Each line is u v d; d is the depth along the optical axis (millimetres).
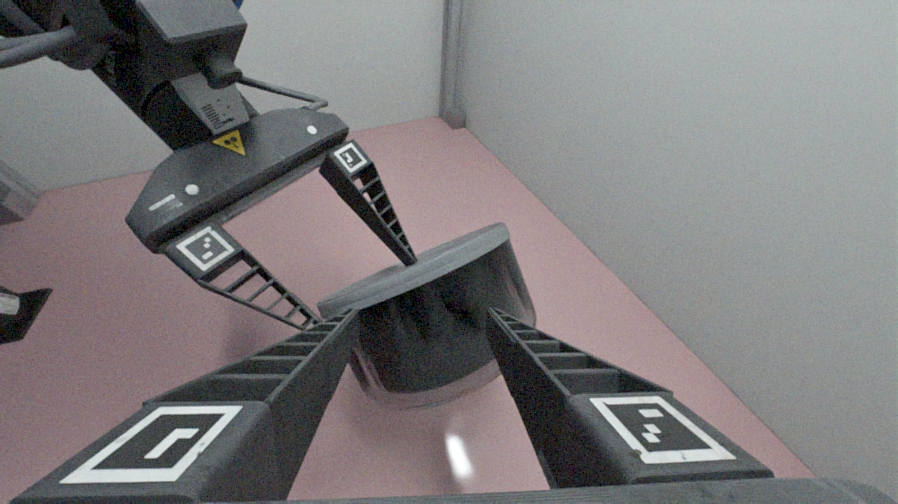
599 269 468
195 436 54
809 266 261
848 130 218
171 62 123
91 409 309
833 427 280
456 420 322
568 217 515
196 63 129
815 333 271
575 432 65
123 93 154
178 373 337
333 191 554
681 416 62
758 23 242
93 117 475
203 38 120
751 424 334
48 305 380
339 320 135
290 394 75
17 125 441
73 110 458
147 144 534
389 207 231
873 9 192
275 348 98
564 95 441
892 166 205
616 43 350
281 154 181
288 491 74
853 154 220
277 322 383
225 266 170
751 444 321
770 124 255
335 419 317
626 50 342
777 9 230
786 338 292
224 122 163
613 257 455
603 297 435
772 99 249
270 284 175
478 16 558
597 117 404
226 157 163
